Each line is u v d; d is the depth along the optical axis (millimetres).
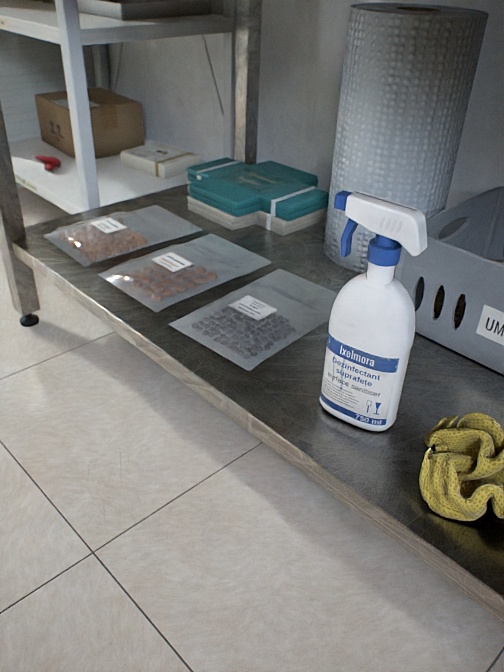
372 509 609
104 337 1176
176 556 765
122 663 651
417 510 601
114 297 936
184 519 814
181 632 682
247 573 748
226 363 799
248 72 1305
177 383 1062
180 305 921
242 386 759
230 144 1479
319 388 761
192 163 1537
